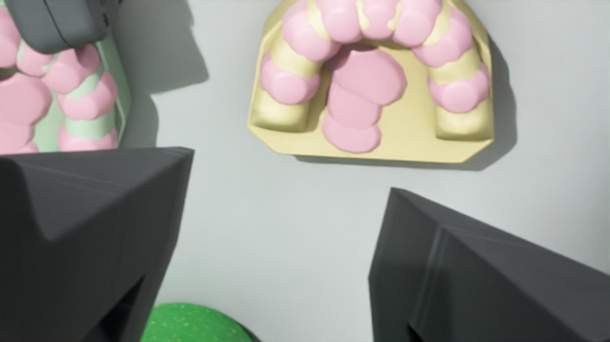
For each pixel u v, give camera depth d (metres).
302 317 0.397
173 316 0.387
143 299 0.110
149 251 0.107
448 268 0.100
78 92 0.325
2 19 0.319
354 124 0.336
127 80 0.350
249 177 0.367
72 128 0.333
